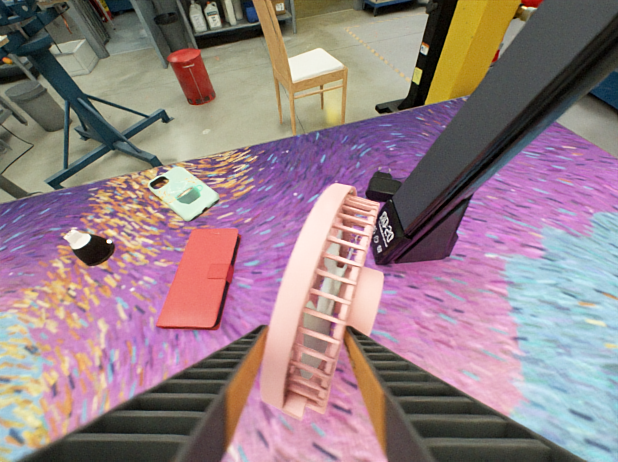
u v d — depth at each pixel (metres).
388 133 0.527
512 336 0.280
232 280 0.352
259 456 0.238
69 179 1.928
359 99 2.272
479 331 0.286
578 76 0.150
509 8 0.584
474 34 0.612
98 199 0.481
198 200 0.439
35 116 2.267
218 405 0.068
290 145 0.531
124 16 5.047
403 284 0.327
